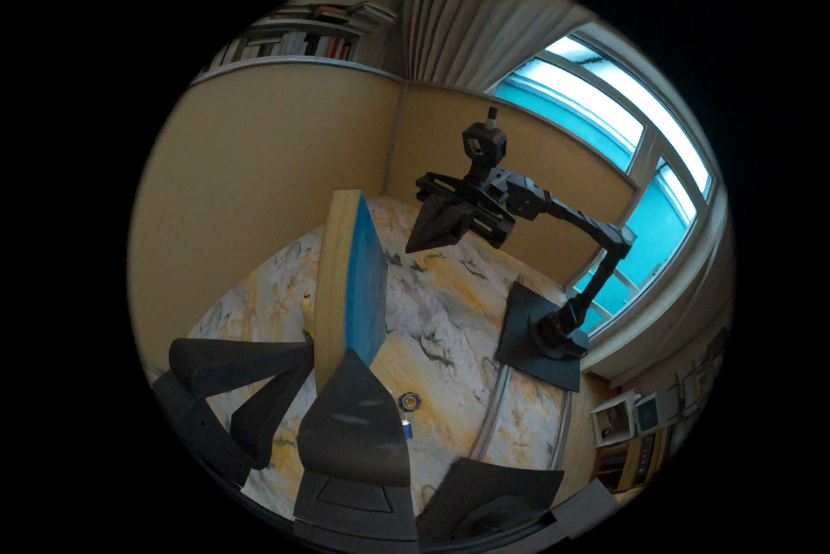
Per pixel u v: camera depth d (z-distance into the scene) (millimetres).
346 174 710
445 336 534
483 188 229
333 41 259
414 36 434
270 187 411
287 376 57
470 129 168
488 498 181
